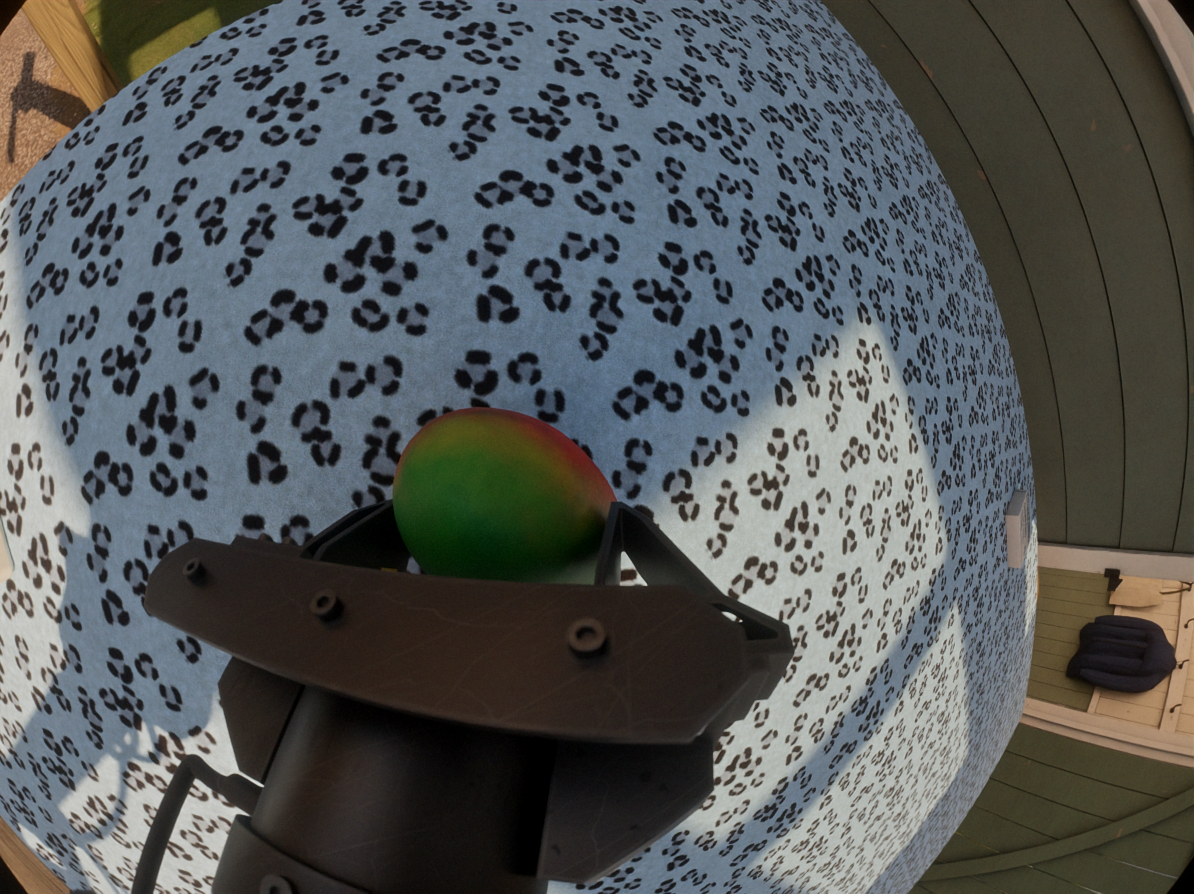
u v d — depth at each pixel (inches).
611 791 2.22
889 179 12.79
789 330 9.73
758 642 3.04
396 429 6.50
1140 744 14.18
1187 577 10.10
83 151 3.22
